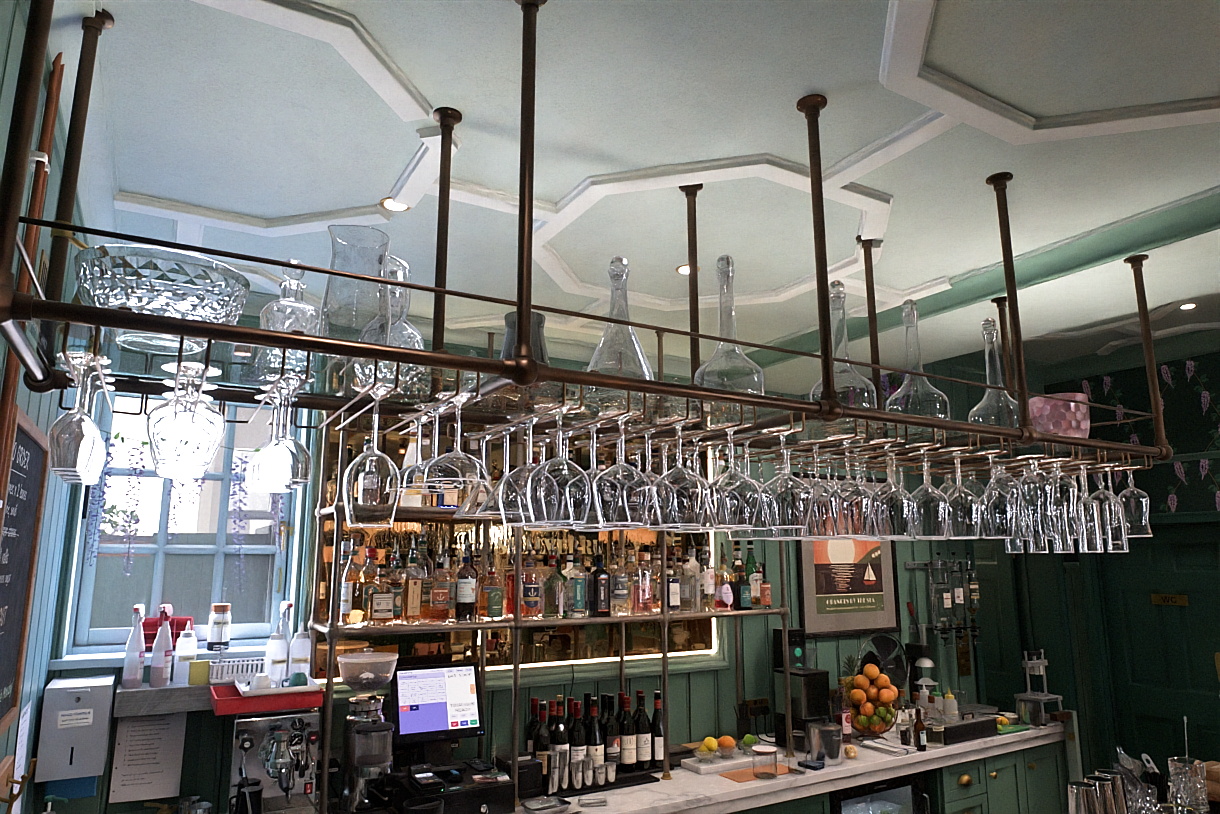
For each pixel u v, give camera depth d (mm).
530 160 1323
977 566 5962
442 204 1732
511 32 1504
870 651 4176
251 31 1496
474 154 1964
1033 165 2016
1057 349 5272
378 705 2776
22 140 952
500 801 2710
